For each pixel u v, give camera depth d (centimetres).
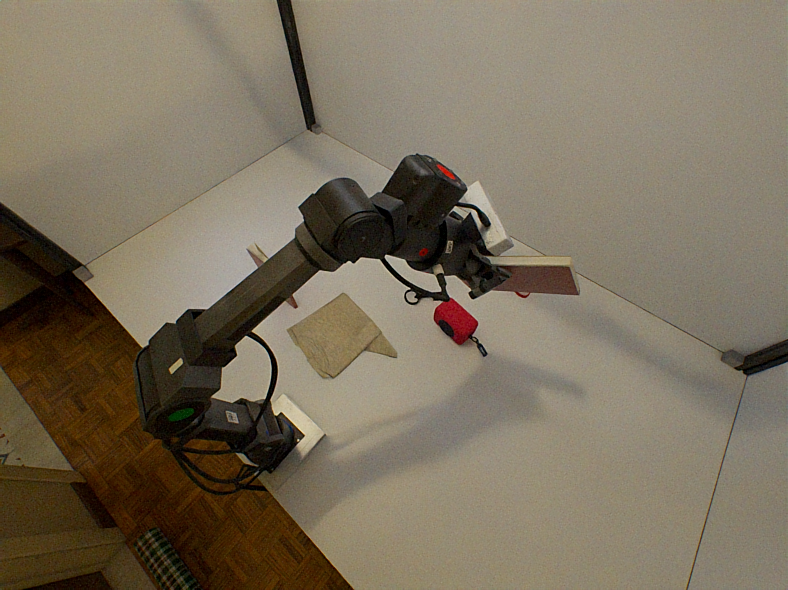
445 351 85.8
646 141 66.7
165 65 88.2
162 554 127.6
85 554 118.9
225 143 111.7
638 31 57.3
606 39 60.5
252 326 34.5
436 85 87.9
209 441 154.2
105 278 96.9
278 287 32.4
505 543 65.4
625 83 62.8
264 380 81.7
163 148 98.3
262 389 80.5
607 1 57.3
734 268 71.7
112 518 138.8
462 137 93.3
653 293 87.4
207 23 90.3
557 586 62.2
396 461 72.6
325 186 31.8
